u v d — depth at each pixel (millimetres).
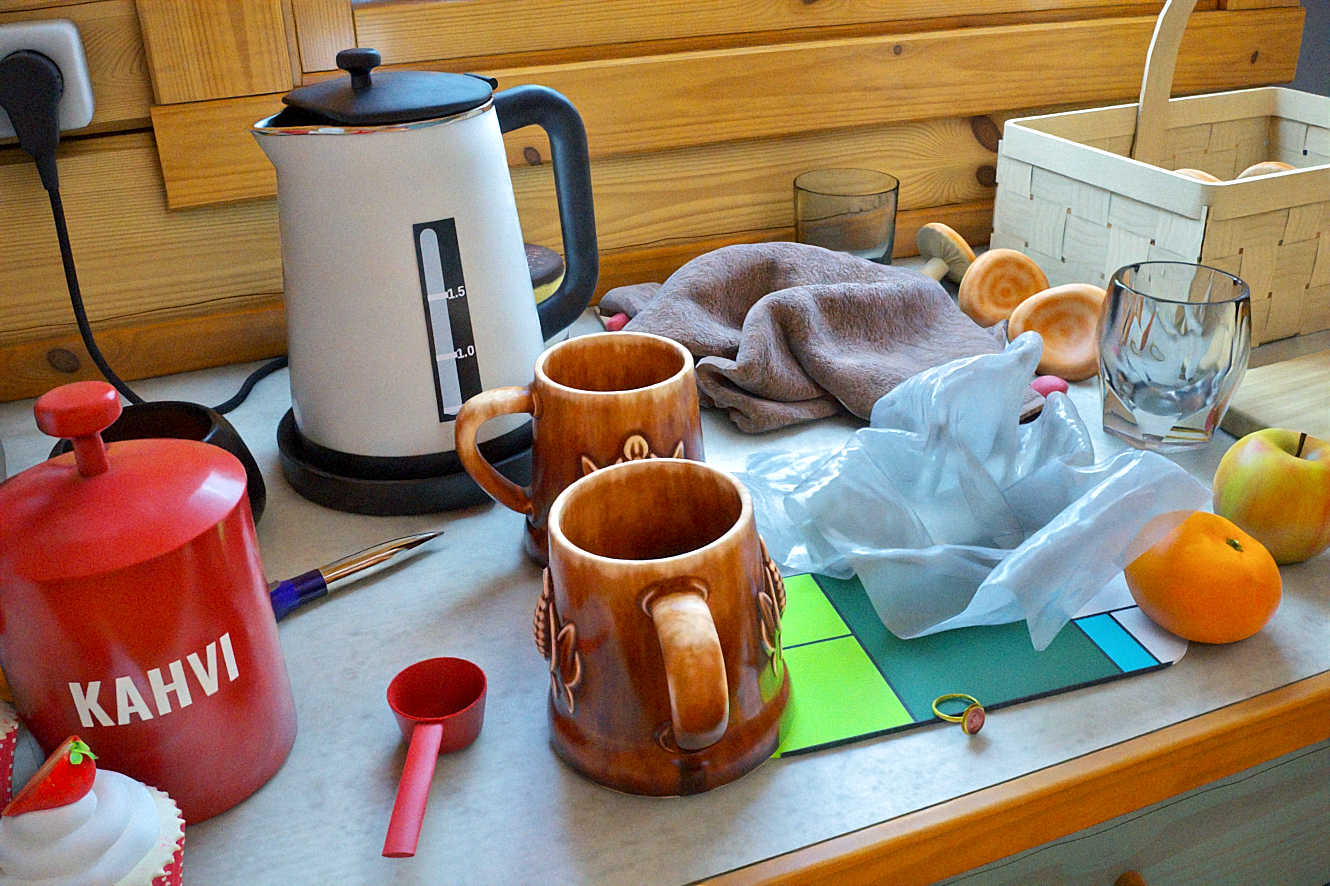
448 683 516
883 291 802
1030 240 935
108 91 774
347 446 666
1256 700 507
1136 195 819
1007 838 468
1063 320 809
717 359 743
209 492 438
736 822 455
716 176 959
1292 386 747
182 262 838
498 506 675
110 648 413
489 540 643
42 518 415
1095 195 858
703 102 907
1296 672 523
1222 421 732
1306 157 1037
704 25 902
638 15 881
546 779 479
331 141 603
